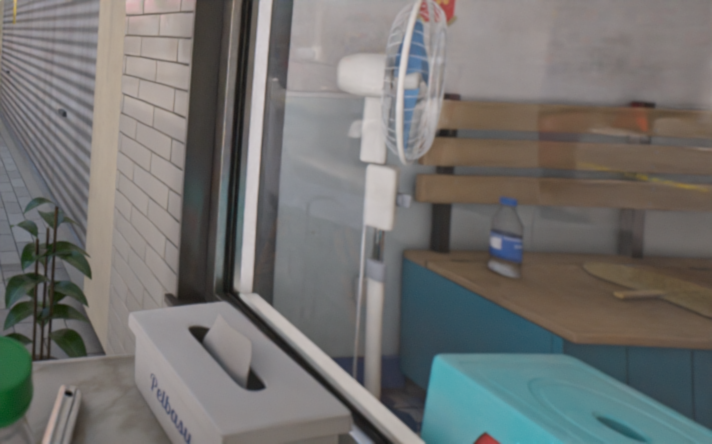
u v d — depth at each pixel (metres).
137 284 1.462
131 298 1.503
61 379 0.523
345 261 1.645
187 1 1.222
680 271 1.758
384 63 1.213
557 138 1.779
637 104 1.801
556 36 1.755
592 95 1.798
